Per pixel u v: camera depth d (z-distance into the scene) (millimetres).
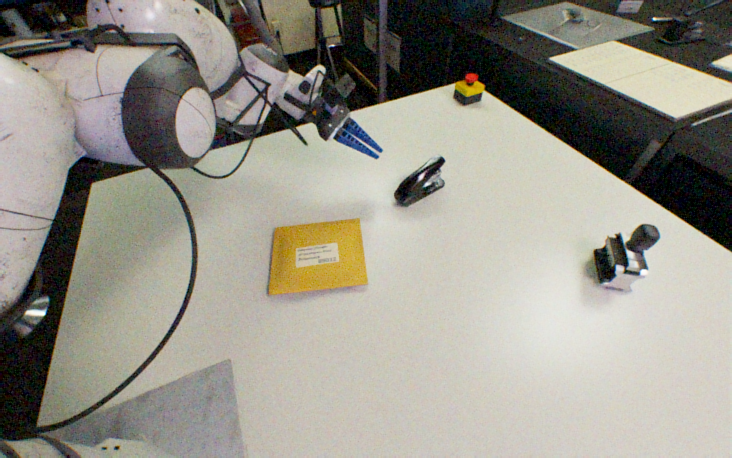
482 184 834
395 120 1063
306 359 569
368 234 749
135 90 272
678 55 1004
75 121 279
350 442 484
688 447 453
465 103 1086
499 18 1324
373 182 867
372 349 573
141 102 273
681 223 709
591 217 737
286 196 854
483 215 763
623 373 520
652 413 482
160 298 672
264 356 578
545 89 1038
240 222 802
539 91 1061
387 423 497
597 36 1140
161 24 328
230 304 652
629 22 1204
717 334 550
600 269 648
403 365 551
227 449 478
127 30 318
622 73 931
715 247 663
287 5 3127
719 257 647
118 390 284
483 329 583
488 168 873
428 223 758
